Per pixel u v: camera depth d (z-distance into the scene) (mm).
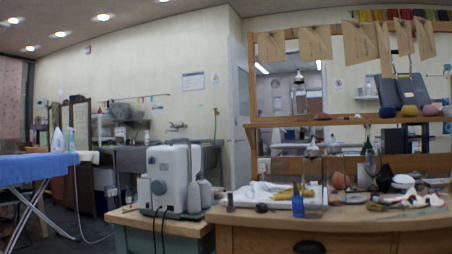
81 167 3220
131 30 3756
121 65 3817
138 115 3439
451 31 1010
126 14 3342
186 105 3418
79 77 4168
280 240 810
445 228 621
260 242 833
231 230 865
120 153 3082
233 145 2753
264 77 7505
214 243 1064
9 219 2679
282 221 779
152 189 978
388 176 994
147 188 1015
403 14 2804
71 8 2935
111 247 2346
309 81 7060
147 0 3013
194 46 3375
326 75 3295
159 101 3567
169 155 976
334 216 764
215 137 3276
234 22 3405
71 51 4267
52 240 2347
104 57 3951
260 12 3498
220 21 3244
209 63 3300
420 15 2720
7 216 2846
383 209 744
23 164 1854
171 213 977
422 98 1323
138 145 3498
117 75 3845
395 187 953
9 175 1717
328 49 1223
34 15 2890
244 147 3109
